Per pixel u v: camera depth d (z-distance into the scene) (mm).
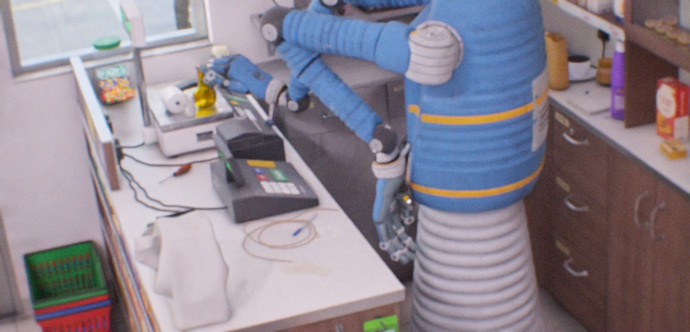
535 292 3579
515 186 3263
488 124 3142
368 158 4589
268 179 3585
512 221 3406
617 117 3943
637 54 3787
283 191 3507
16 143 4571
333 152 4531
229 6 4658
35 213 4702
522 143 3215
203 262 2932
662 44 3520
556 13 4649
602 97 4113
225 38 4701
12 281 4805
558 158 4249
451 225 3376
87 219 4786
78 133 4642
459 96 3129
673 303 3641
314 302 3031
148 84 4665
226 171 3521
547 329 4466
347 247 3289
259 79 3871
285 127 4451
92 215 4787
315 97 4424
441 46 2970
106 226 4665
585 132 4003
